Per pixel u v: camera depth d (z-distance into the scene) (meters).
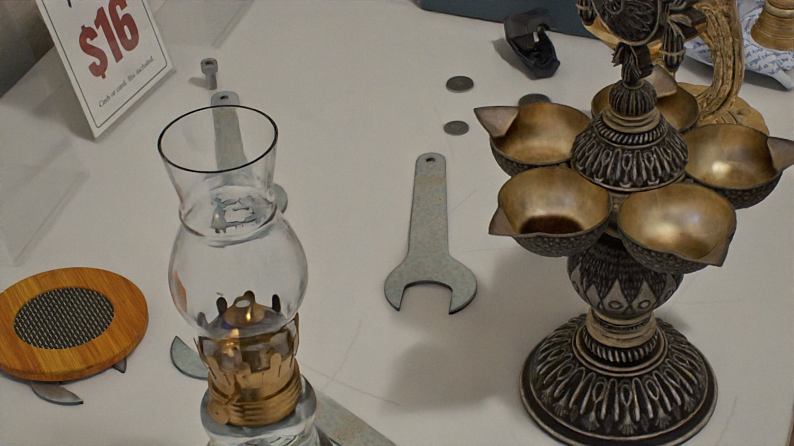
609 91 0.811
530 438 0.823
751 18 1.096
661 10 0.679
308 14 1.206
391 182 1.019
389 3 1.214
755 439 0.813
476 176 1.019
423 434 0.829
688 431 0.814
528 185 0.755
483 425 0.832
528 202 0.756
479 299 0.917
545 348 0.847
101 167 1.051
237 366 0.670
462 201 0.997
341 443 0.823
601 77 1.109
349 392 0.859
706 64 1.116
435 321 0.903
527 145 0.804
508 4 1.164
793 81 1.091
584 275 0.776
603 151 0.734
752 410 0.831
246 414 0.691
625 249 0.768
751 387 0.845
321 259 0.956
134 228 0.993
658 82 0.818
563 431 0.818
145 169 1.046
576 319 0.856
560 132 0.802
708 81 1.097
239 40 1.180
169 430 0.842
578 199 0.753
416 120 1.077
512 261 0.945
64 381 0.879
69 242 0.984
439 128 1.067
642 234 0.737
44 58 1.173
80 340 0.892
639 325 0.804
